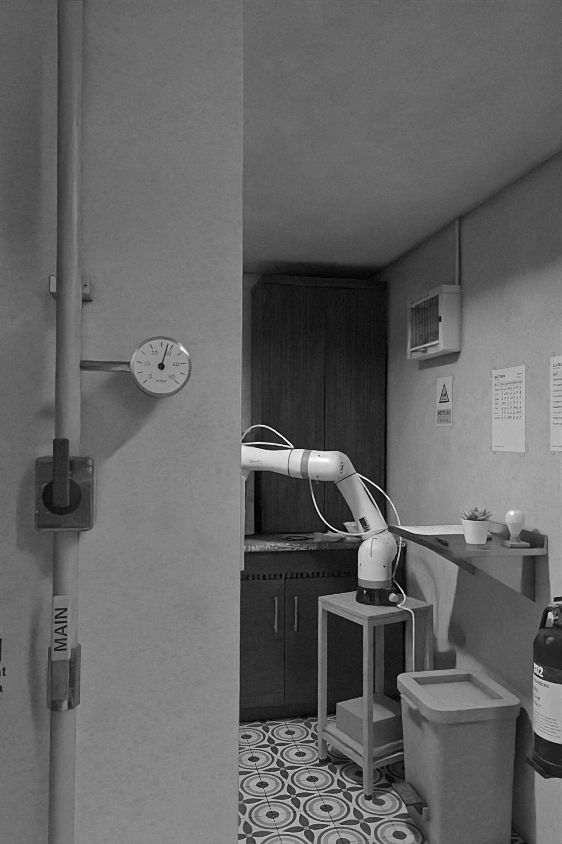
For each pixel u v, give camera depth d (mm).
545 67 1590
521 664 2232
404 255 3260
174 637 784
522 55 1540
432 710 2113
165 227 788
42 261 757
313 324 3367
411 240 3011
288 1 1351
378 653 2859
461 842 2138
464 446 2634
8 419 747
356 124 1881
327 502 3370
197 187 797
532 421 2178
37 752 749
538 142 1996
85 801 760
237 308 805
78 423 717
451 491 2741
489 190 2388
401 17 1400
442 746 2115
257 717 3095
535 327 2168
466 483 2615
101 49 775
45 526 688
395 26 1431
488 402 2455
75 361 714
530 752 2180
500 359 2376
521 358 2245
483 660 2477
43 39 761
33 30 759
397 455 3323
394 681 3171
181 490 788
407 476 3195
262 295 3331
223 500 798
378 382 3438
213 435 797
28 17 758
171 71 792
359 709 2636
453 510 2722
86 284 730
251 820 2311
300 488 3341
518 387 2259
